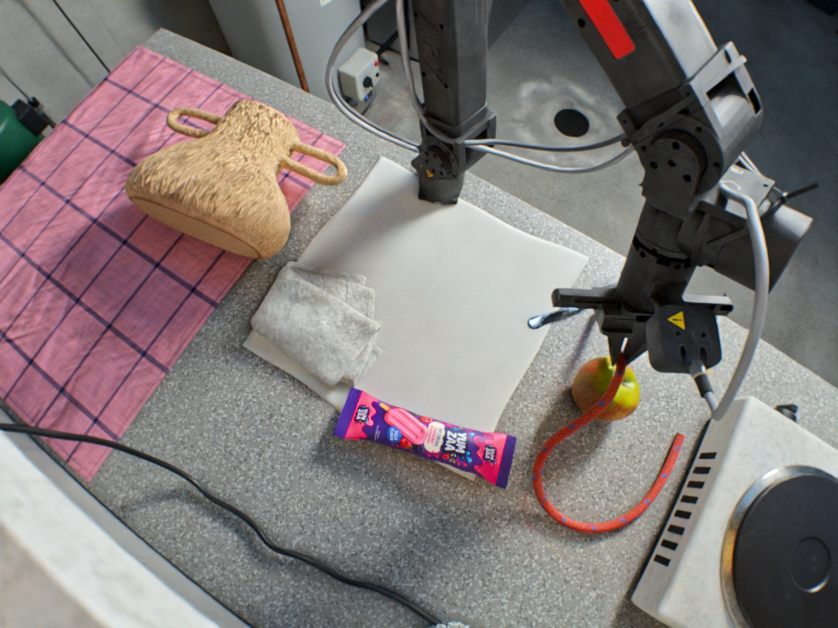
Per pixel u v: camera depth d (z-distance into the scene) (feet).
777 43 6.369
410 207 1.939
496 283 1.835
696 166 0.814
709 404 0.896
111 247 1.885
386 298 1.815
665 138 0.826
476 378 1.718
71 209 1.947
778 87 6.053
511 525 1.561
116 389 1.697
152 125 2.086
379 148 2.035
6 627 0.166
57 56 3.461
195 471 1.612
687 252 1.028
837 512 1.279
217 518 1.563
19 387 1.695
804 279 5.081
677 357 0.985
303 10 3.839
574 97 5.866
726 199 0.895
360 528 1.559
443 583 1.504
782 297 5.007
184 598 1.378
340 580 1.478
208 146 1.682
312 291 1.708
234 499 1.584
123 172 2.004
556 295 1.289
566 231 1.910
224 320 1.788
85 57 3.696
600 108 5.815
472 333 1.772
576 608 1.473
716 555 1.289
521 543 1.543
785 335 4.863
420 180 1.868
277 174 1.866
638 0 0.709
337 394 1.699
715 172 0.816
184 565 1.512
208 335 1.769
